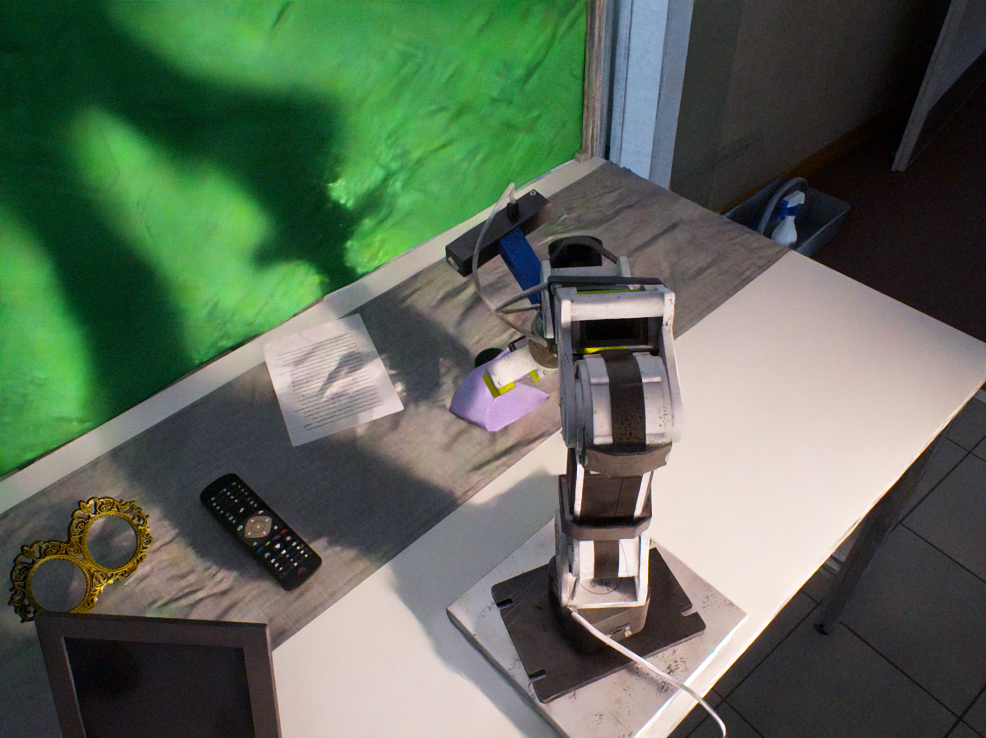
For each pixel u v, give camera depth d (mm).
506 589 801
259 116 958
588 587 726
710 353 1058
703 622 765
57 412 972
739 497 894
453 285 1186
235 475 926
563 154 1398
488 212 1318
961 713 1464
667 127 2045
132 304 970
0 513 933
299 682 770
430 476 937
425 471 942
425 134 1150
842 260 2407
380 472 945
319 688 765
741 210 2476
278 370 1076
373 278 1209
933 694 1490
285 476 948
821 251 2444
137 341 1000
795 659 1551
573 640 745
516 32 1173
